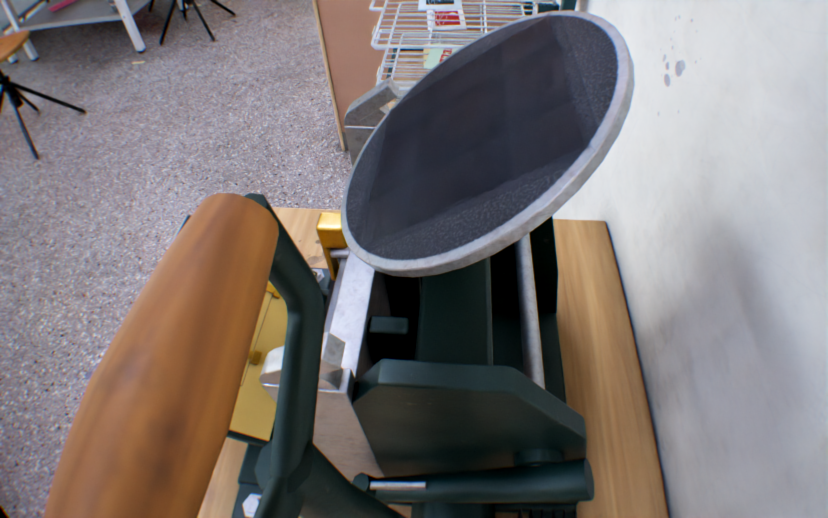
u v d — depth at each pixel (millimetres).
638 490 416
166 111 2233
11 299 1460
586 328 541
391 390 204
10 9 2479
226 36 2794
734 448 316
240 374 85
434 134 234
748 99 326
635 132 561
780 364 276
